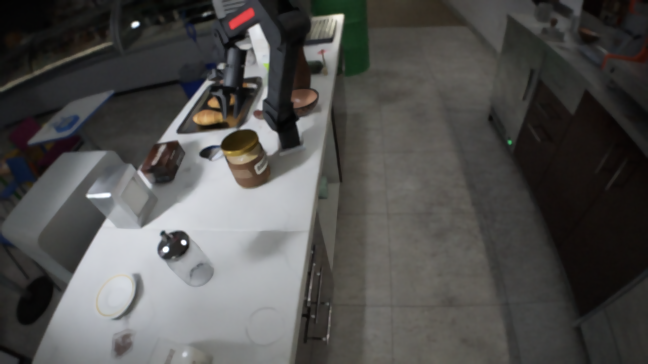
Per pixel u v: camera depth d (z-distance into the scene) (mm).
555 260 1426
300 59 965
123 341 519
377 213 1818
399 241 1663
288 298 551
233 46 764
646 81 754
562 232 1301
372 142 2287
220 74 785
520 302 1318
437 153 2112
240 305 552
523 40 1521
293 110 800
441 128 2305
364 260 1613
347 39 2804
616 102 880
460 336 1268
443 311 1361
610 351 888
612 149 894
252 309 544
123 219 694
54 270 1048
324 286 1124
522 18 1564
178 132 986
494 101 2072
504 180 1856
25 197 1008
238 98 827
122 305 565
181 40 3215
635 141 778
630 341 788
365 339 1329
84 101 2005
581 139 1126
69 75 3559
